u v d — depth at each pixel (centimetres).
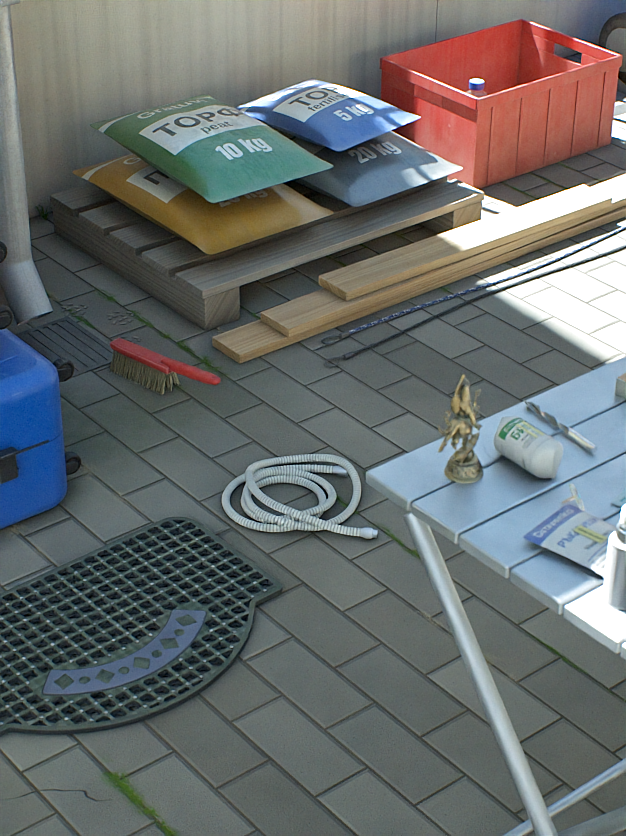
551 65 452.6
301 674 265.1
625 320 363.9
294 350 351.5
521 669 266.7
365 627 275.1
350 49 445.5
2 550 291.8
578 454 190.3
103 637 271.5
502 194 418.1
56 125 397.3
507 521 179.2
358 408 332.4
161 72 410.0
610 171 430.6
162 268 362.3
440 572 186.4
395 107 392.3
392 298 367.4
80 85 396.9
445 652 270.0
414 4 453.2
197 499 305.4
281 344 351.7
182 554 291.3
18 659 266.9
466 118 412.3
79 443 320.7
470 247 378.1
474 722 256.2
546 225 390.8
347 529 294.9
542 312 366.6
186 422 327.4
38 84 389.5
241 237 359.8
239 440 322.1
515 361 348.5
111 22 395.0
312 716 257.0
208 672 263.7
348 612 278.3
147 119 376.5
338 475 311.6
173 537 293.5
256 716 256.8
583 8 496.4
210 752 250.1
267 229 363.4
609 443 192.3
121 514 301.2
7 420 284.6
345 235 375.2
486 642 272.2
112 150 410.6
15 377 284.9
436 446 191.4
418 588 284.0
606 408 198.9
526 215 392.5
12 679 262.1
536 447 184.0
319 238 373.8
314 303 359.7
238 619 274.8
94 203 388.5
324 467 311.8
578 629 275.2
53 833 236.1
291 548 293.1
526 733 254.3
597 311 367.2
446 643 271.9
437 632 274.2
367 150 388.9
